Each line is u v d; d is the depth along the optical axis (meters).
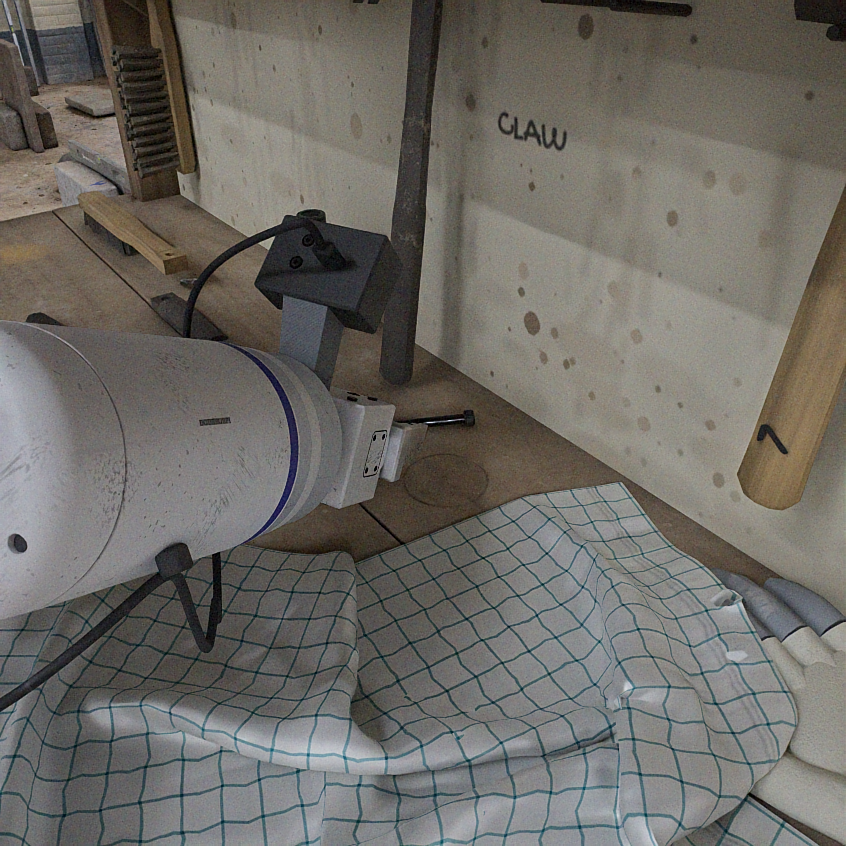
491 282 0.608
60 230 0.993
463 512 0.529
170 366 0.286
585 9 0.448
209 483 0.287
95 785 0.360
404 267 0.593
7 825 0.323
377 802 0.347
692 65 0.406
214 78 0.886
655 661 0.371
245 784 0.362
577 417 0.581
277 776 0.365
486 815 0.327
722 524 0.501
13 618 0.446
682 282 0.461
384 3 0.594
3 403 0.222
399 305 0.609
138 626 0.442
